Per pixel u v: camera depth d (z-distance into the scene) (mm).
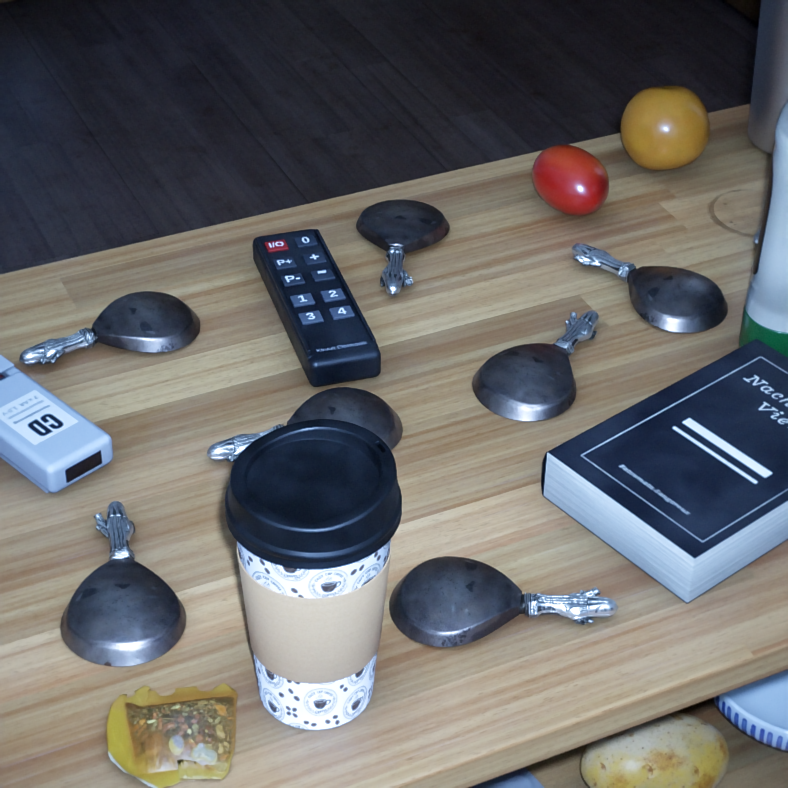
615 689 963
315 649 890
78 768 912
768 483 1049
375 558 869
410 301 1258
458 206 1363
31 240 2090
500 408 1155
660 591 1025
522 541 1058
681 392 1119
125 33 2533
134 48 2495
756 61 1409
